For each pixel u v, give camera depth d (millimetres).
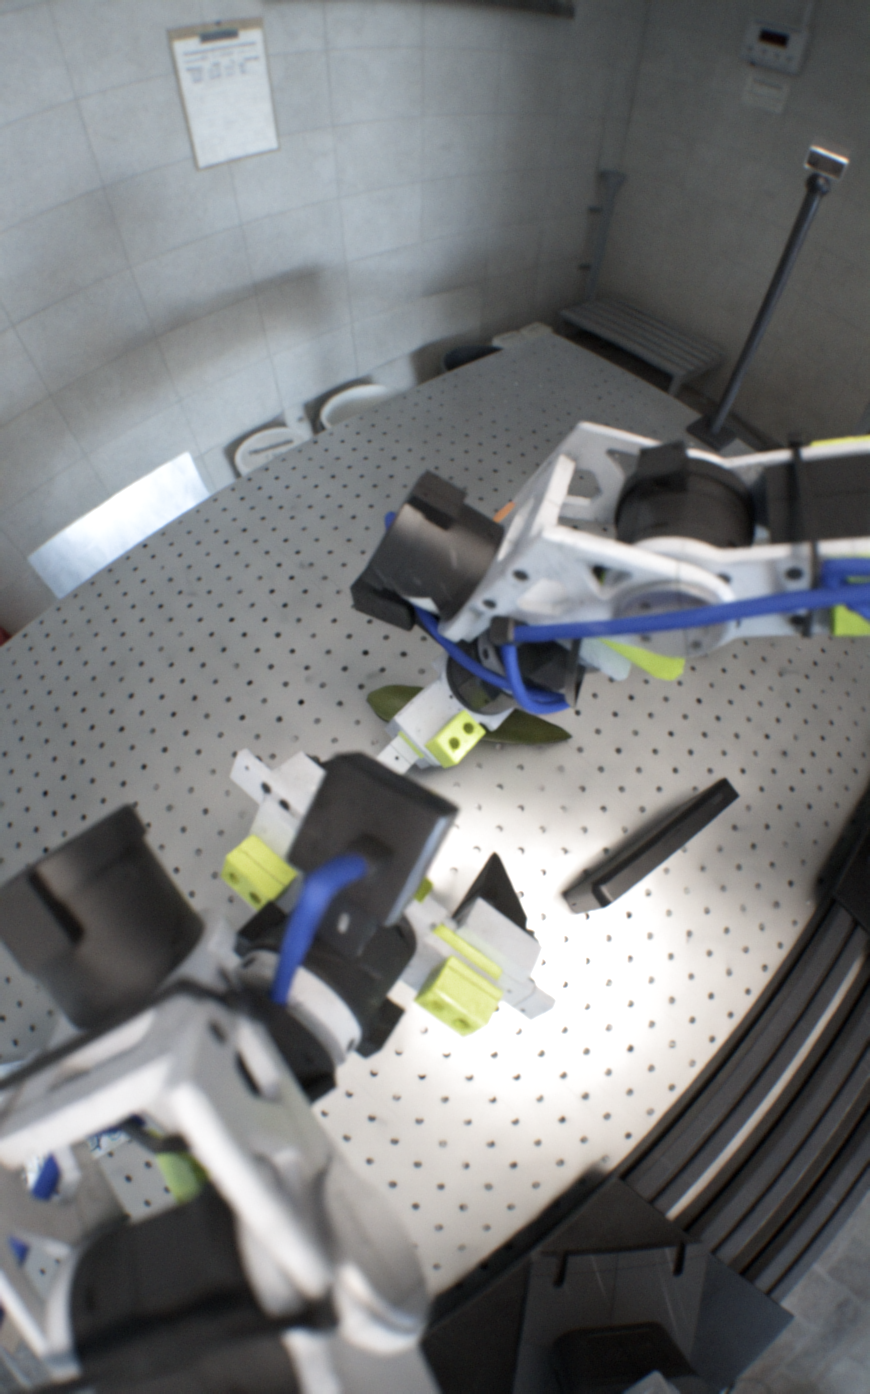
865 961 365
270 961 177
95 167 637
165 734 451
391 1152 313
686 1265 229
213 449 1431
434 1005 208
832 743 459
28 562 1215
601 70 1033
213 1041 95
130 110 582
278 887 229
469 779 440
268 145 816
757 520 199
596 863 411
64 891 117
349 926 172
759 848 415
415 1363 64
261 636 497
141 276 901
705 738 460
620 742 457
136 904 133
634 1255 235
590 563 255
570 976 373
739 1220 255
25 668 479
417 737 333
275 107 748
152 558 546
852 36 582
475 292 1617
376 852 149
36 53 382
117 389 1077
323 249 1151
